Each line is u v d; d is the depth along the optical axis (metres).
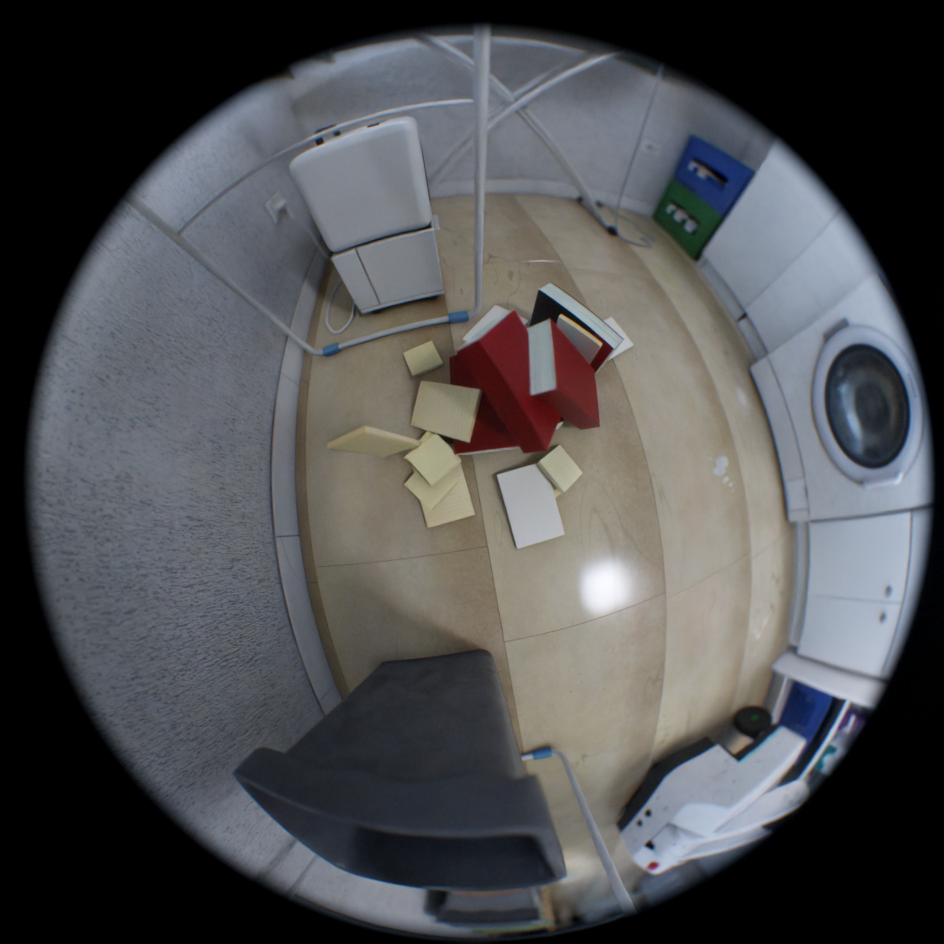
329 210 0.240
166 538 0.170
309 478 0.523
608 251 0.637
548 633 0.469
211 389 0.274
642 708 0.423
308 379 0.563
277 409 0.468
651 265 0.634
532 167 0.565
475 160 0.159
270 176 0.191
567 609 0.476
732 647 0.430
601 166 0.494
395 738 0.203
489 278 0.602
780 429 0.473
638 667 0.446
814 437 0.323
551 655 0.461
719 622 0.449
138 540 0.119
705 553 0.482
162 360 0.152
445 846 0.112
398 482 0.519
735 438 0.526
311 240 0.521
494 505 0.510
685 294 0.613
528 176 0.619
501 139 0.413
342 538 0.503
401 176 0.217
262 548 0.383
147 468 0.146
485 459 0.523
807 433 0.352
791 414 0.408
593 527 0.500
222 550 0.280
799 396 0.355
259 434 0.416
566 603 0.478
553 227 0.658
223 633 0.226
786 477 0.471
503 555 0.495
